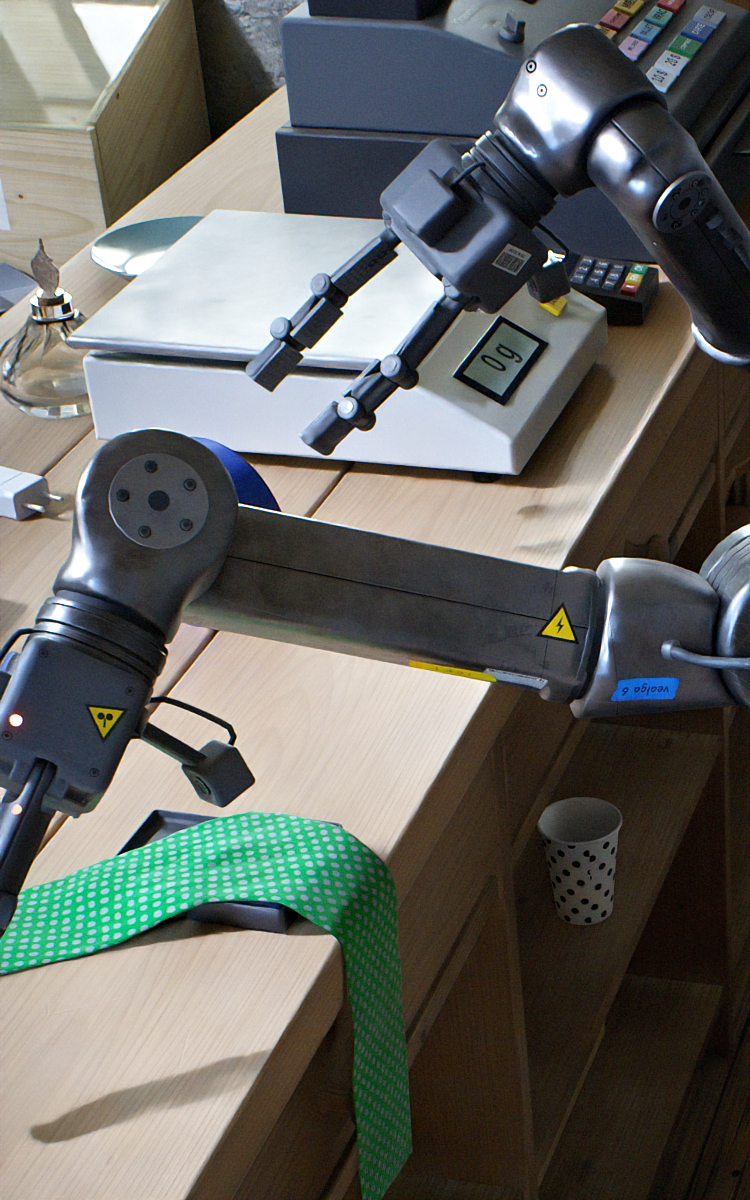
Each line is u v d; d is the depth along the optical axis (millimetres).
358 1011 1324
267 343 1729
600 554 1743
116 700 1116
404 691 1517
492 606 1262
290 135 2117
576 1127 2430
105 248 2125
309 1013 1264
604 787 2353
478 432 1726
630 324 2006
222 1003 1256
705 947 2594
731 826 2873
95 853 1372
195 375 1749
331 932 1298
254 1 2864
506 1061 1805
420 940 1532
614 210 2091
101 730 1113
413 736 1472
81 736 1110
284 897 1302
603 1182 2362
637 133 1513
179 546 1142
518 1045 1795
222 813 1405
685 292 1661
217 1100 1192
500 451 1731
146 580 1136
